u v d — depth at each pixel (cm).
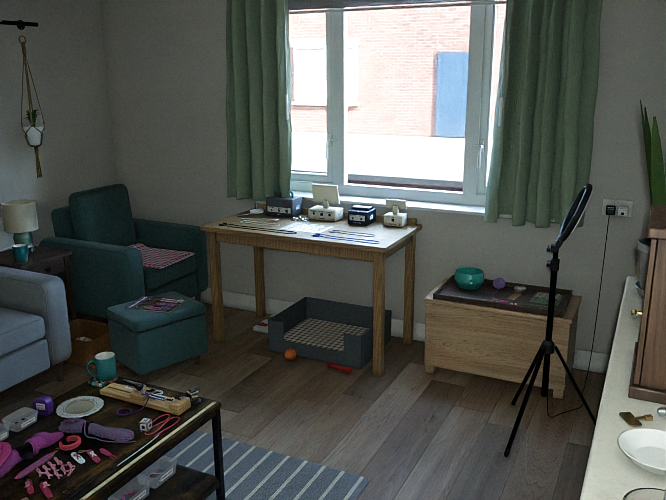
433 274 406.6
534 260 377.2
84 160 473.5
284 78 404.7
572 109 334.4
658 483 90.1
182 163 471.8
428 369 375.4
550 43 331.3
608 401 112.3
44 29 431.6
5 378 330.5
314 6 402.1
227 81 426.6
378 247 349.7
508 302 355.0
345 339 380.7
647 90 332.0
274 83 413.4
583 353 375.8
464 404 340.4
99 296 420.0
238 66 414.3
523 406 295.7
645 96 333.0
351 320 431.3
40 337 343.7
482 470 284.4
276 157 426.8
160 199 488.6
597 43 331.1
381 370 371.6
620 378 120.6
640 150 339.8
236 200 458.7
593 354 373.4
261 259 451.2
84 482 202.8
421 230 403.3
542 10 340.1
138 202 498.8
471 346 359.6
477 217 385.9
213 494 268.7
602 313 367.4
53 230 455.6
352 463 290.0
